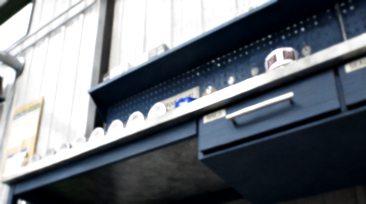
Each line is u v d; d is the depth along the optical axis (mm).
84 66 3013
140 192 1820
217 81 2072
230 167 1214
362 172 1270
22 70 3654
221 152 1120
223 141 1107
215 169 1227
